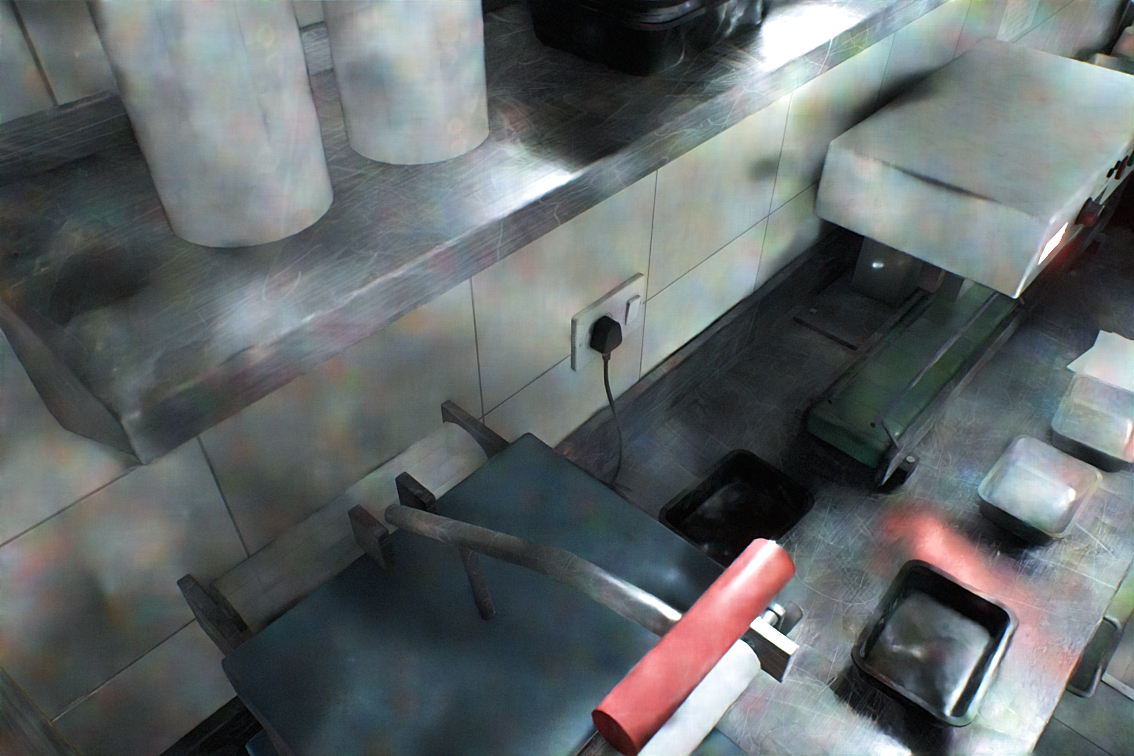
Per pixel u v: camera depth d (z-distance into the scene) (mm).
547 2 595
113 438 424
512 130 532
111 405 351
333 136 526
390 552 679
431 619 656
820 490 1209
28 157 482
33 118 478
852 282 1533
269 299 404
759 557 470
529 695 610
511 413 1023
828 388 1248
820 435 1214
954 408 1331
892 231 1190
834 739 945
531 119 543
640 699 409
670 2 536
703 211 1140
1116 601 2064
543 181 485
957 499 1197
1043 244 1065
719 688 990
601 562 694
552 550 522
